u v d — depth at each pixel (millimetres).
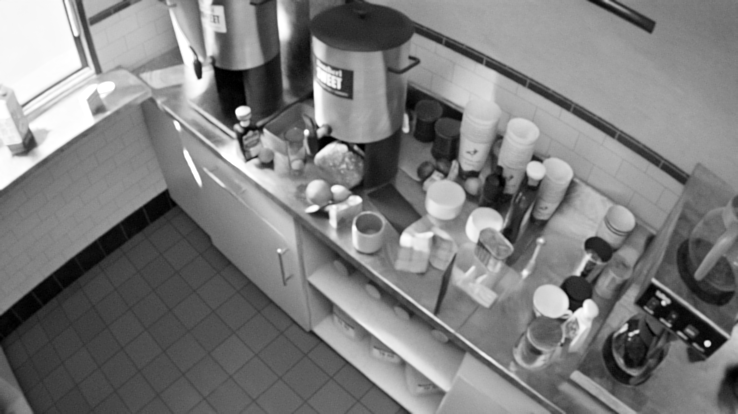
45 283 2118
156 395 1935
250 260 2052
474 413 1407
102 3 1644
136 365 2019
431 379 1525
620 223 1254
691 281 775
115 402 1892
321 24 1178
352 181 1460
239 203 1763
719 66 897
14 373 1909
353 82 1197
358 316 1671
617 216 1251
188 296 2268
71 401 1865
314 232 1424
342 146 1479
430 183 1492
